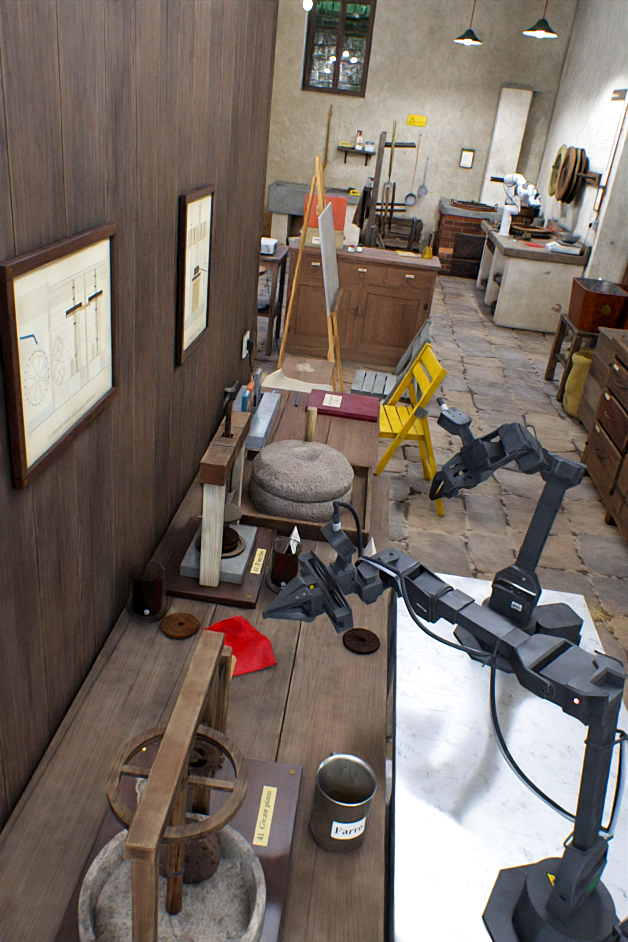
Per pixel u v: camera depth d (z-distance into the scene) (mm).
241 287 2613
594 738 918
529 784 1013
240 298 2624
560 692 910
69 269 1080
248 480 2230
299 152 10383
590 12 8604
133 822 740
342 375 5724
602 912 1019
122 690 1421
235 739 1344
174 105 1514
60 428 1131
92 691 1411
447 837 1193
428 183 10394
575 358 5382
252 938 948
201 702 896
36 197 966
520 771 1014
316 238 5761
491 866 1155
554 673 926
